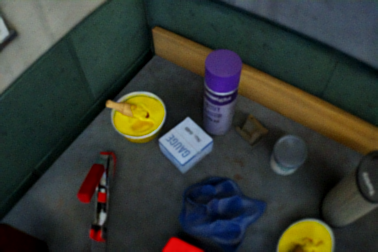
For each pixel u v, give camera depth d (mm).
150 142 660
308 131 634
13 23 457
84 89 686
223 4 600
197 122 683
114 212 559
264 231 502
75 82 650
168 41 753
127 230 532
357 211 388
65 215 556
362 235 444
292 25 523
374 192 350
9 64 481
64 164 636
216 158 621
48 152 663
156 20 764
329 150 594
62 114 653
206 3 623
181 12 688
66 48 587
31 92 550
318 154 593
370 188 356
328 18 461
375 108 499
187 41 724
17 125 547
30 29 493
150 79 775
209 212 519
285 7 507
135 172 616
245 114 684
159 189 587
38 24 504
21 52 495
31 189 596
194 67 759
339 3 428
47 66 562
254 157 612
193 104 716
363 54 452
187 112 703
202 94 732
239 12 584
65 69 608
